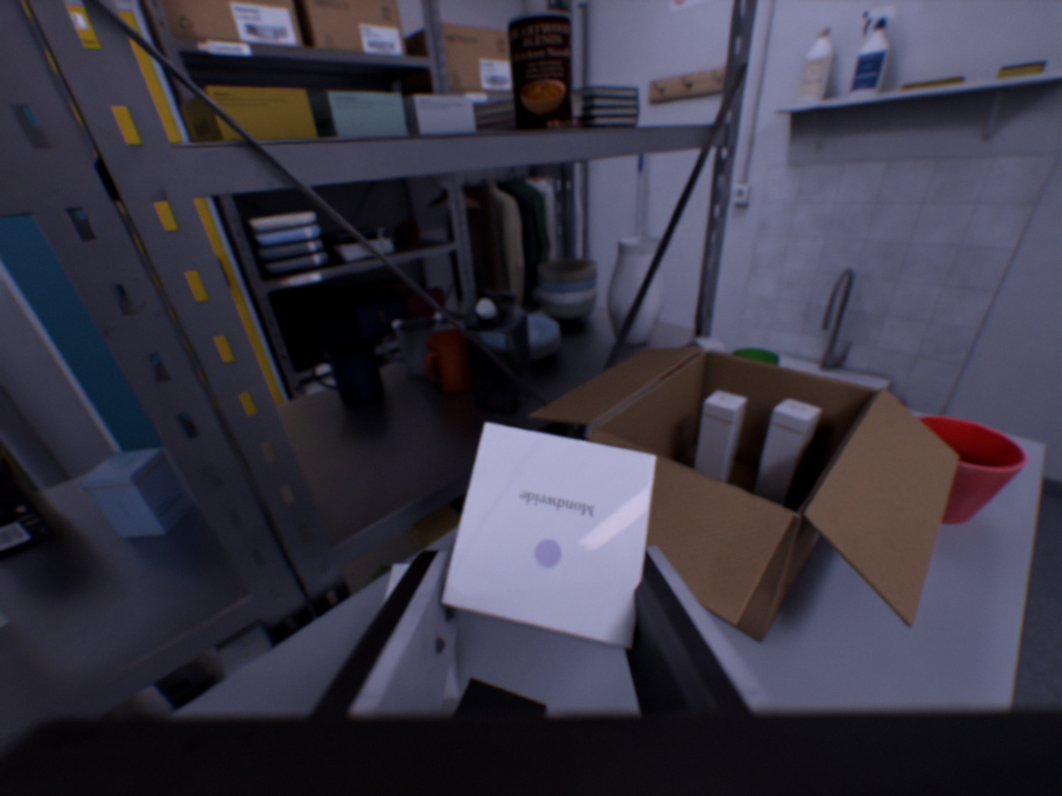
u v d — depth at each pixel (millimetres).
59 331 1408
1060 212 1469
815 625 424
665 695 64
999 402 1755
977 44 1463
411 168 406
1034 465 595
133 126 1376
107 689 371
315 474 596
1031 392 1678
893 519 363
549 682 396
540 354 854
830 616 431
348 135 549
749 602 402
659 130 627
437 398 764
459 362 746
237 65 1659
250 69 1821
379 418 718
